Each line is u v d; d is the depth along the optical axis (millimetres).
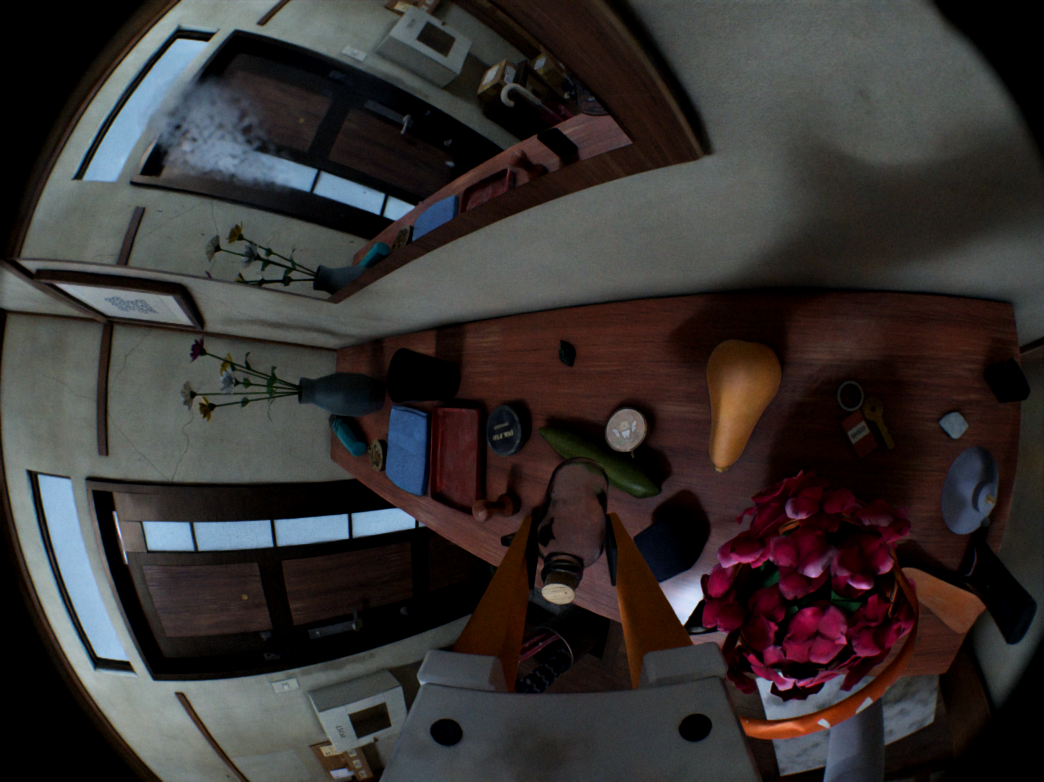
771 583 195
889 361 198
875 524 114
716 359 258
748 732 77
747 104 90
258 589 871
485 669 66
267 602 892
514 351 492
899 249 138
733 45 63
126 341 483
